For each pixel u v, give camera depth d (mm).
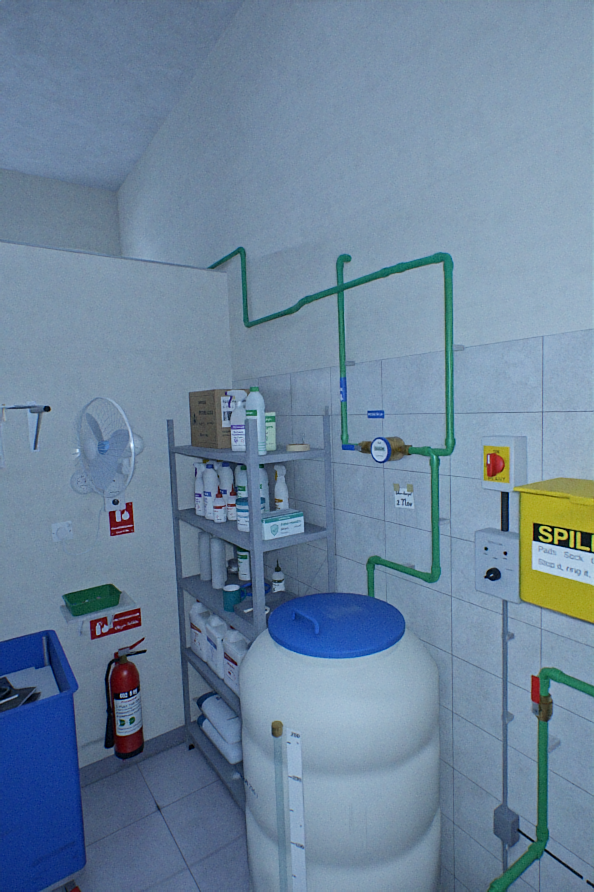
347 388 1936
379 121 1685
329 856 1262
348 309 1894
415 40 1534
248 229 2474
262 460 1829
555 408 1262
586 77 1141
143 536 2515
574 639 1268
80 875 1806
